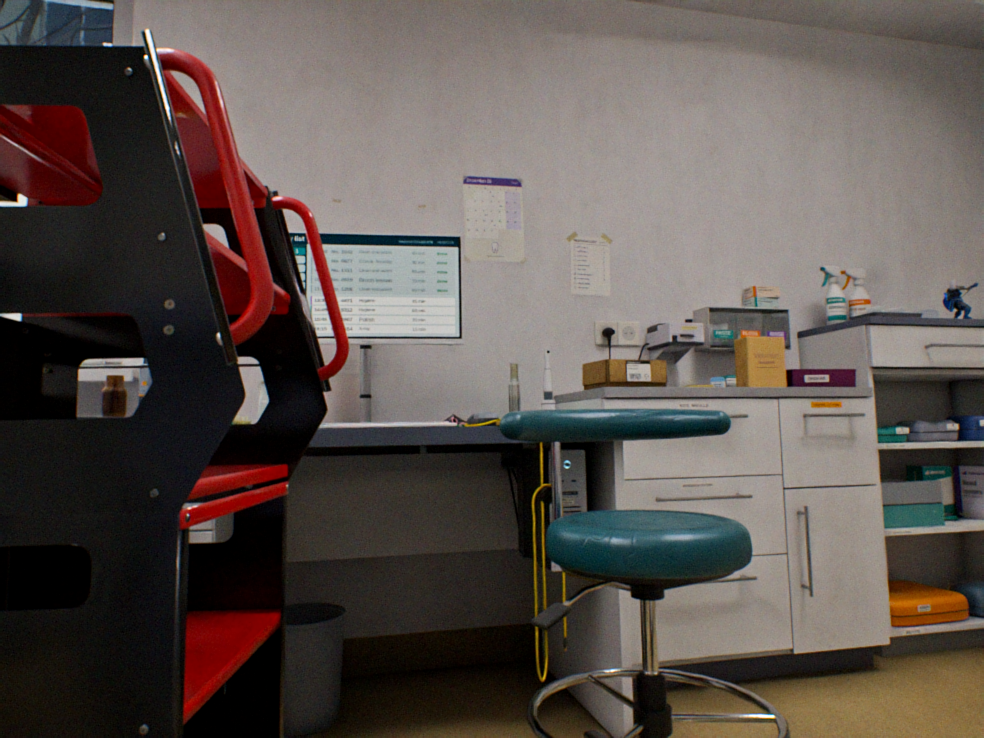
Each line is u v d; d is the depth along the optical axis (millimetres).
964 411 2674
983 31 2821
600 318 2418
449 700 1901
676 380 2465
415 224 2293
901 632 2199
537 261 2383
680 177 2551
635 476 1931
